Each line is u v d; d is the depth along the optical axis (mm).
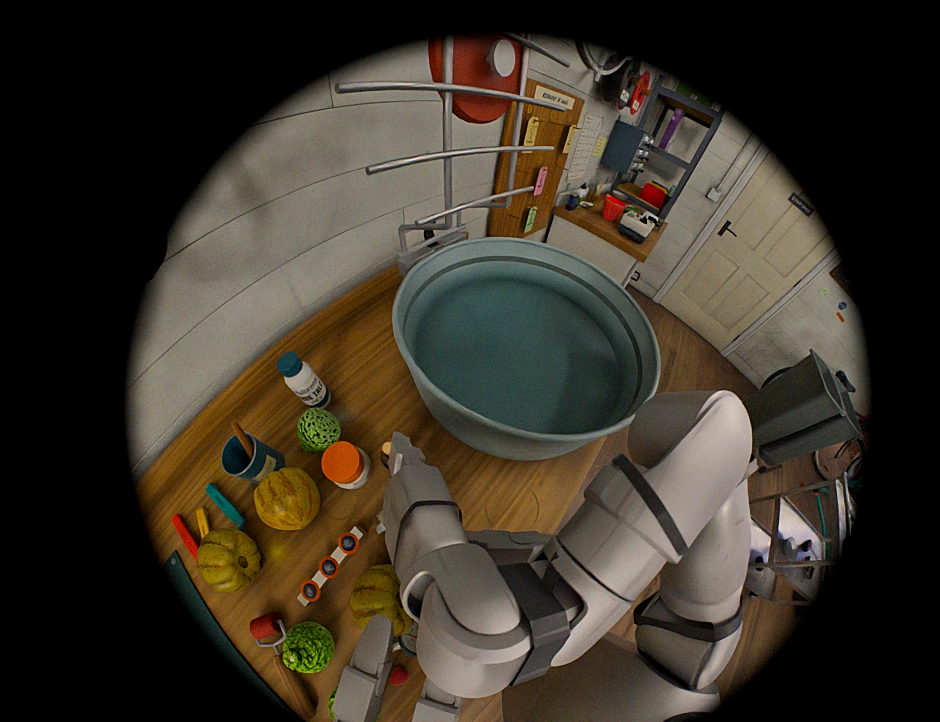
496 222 725
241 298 291
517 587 109
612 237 923
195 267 202
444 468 404
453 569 110
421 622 90
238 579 213
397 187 401
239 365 348
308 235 328
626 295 463
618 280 1061
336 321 479
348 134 253
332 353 466
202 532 255
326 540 317
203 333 260
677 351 2027
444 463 407
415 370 299
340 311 472
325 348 469
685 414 120
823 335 1321
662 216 1286
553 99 460
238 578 214
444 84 140
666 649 133
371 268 497
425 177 431
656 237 1053
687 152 1222
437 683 79
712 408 110
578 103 532
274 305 353
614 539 105
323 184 287
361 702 96
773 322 1622
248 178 192
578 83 475
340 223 363
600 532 111
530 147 283
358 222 392
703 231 1574
